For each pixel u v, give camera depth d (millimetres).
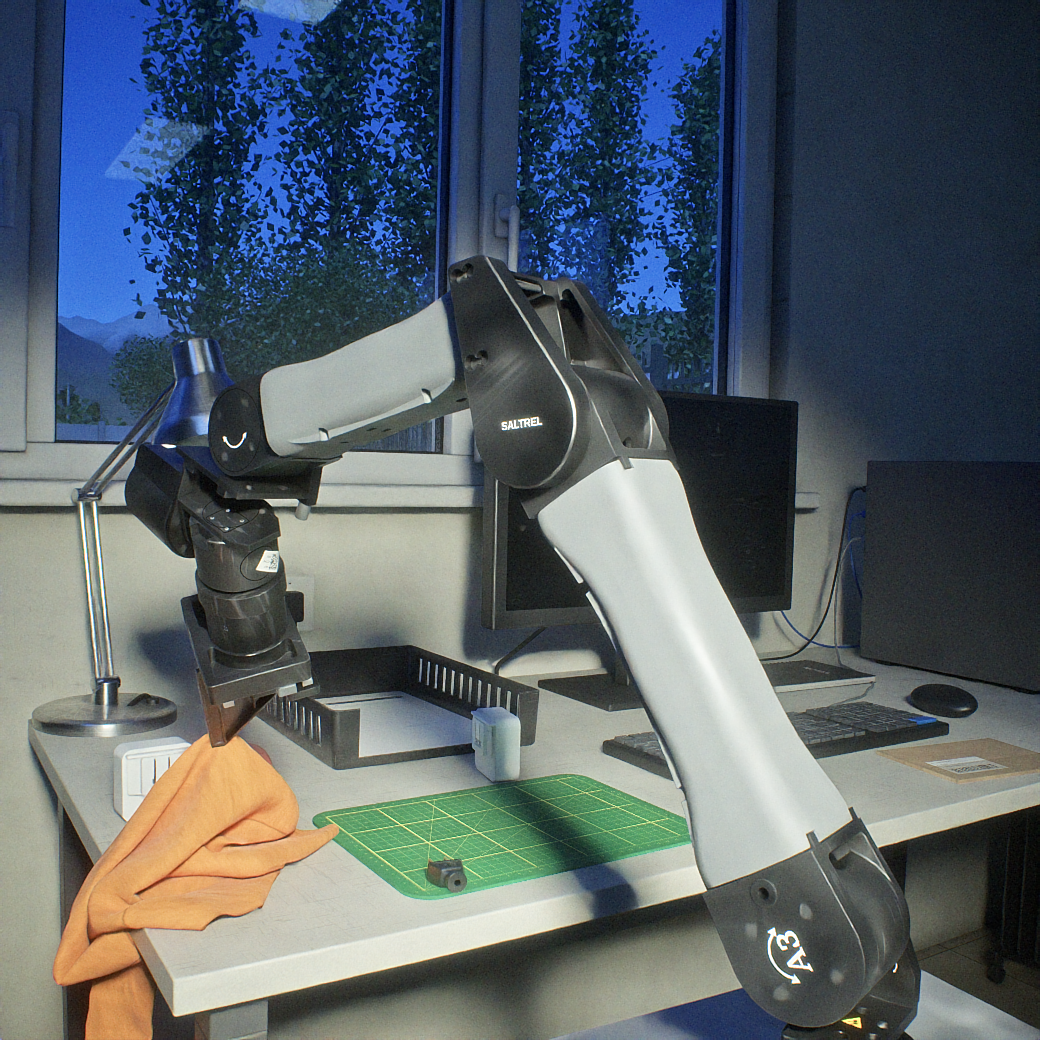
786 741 474
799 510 2058
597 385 510
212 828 768
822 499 2090
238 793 798
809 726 1252
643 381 553
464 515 1674
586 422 493
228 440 683
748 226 1988
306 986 680
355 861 843
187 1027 1330
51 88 1370
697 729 469
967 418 2318
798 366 2037
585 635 1808
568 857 856
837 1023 453
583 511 499
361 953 700
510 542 1368
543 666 1767
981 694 1561
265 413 645
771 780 451
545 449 497
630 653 490
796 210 2014
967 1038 580
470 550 1683
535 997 1795
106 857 765
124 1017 798
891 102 2140
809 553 2079
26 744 1354
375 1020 1638
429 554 1645
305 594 1500
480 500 1611
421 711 1358
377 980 1468
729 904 459
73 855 1244
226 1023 684
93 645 1272
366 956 702
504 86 1700
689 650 472
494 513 1356
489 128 1690
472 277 523
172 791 784
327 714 1100
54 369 1394
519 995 1778
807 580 2080
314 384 621
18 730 1348
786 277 2026
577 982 1840
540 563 1394
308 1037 1581
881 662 1807
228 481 679
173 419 1073
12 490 1271
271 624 734
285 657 755
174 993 636
